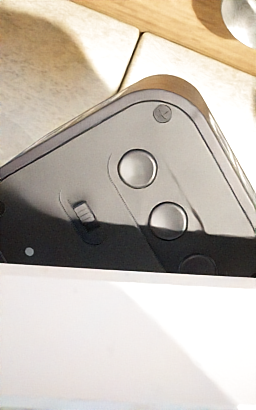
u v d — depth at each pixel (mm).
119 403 110
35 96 335
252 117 359
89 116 162
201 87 359
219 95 360
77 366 116
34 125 329
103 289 135
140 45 361
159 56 361
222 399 112
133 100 161
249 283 141
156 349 122
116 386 113
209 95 358
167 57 361
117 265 170
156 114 161
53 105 335
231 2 314
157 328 126
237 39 353
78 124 163
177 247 169
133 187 166
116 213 167
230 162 162
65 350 120
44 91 337
